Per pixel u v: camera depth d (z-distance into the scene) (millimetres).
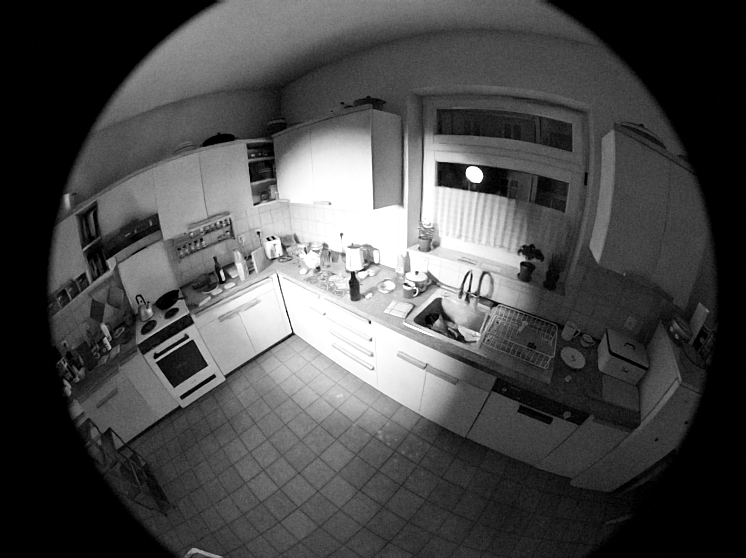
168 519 502
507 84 836
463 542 805
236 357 1985
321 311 1838
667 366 463
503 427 1182
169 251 1608
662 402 394
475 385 1188
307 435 1577
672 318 532
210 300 1629
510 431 1158
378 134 1246
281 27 600
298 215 2534
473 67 881
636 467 464
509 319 1383
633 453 506
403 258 1778
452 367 1241
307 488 1198
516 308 1443
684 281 373
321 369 2182
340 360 2053
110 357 867
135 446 928
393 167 1464
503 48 678
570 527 577
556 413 903
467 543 791
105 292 1023
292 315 2320
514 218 1352
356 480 1284
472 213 1532
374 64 1201
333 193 1597
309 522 967
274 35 676
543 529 686
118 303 1168
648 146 317
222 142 1476
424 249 1758
